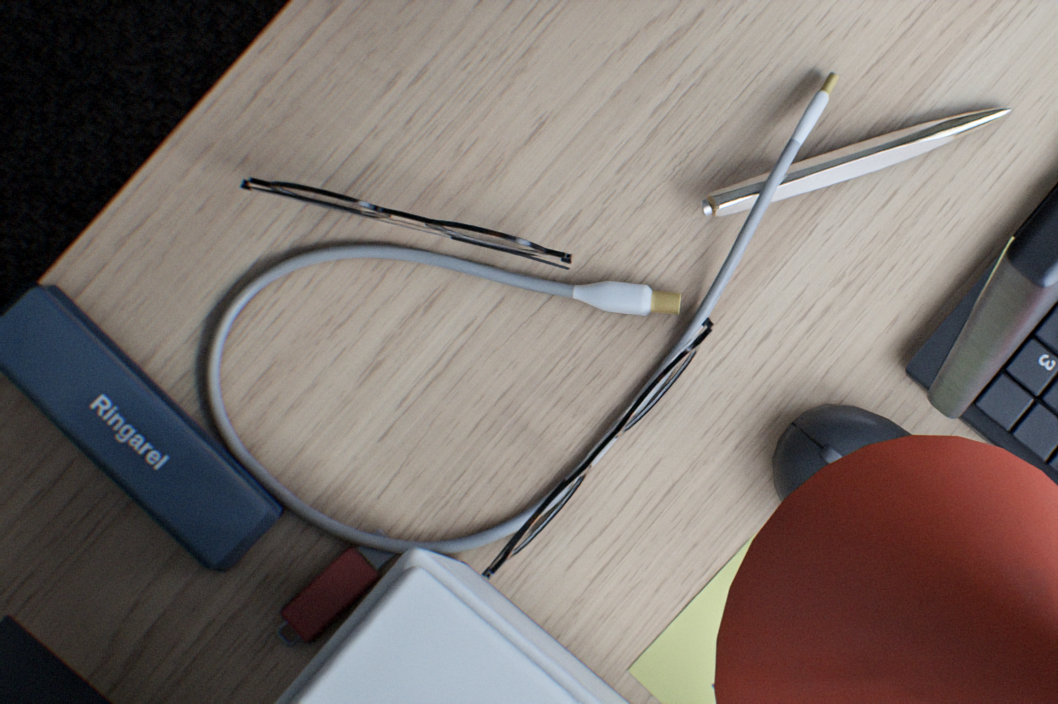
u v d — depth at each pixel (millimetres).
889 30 1160
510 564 1130
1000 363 828
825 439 1109
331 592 1120
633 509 1133
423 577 950
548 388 1140
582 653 1125
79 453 1136
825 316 1144
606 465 1136
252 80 1156
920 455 736
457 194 1150
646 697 1123
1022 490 733
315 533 1132
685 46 1159
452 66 1158
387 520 1132
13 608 1127
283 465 1135
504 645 947
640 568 1130
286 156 1152
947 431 1138
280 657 1125
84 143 1905
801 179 1136
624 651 1126
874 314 1144
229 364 1141
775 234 1149
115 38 1914
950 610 684
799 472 1108
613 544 1131
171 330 1142
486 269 1140
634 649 1126
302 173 1151
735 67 1158
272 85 1156
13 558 1130
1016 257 621
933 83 1157
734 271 1146
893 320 1144
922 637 684
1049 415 1118
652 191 1151
